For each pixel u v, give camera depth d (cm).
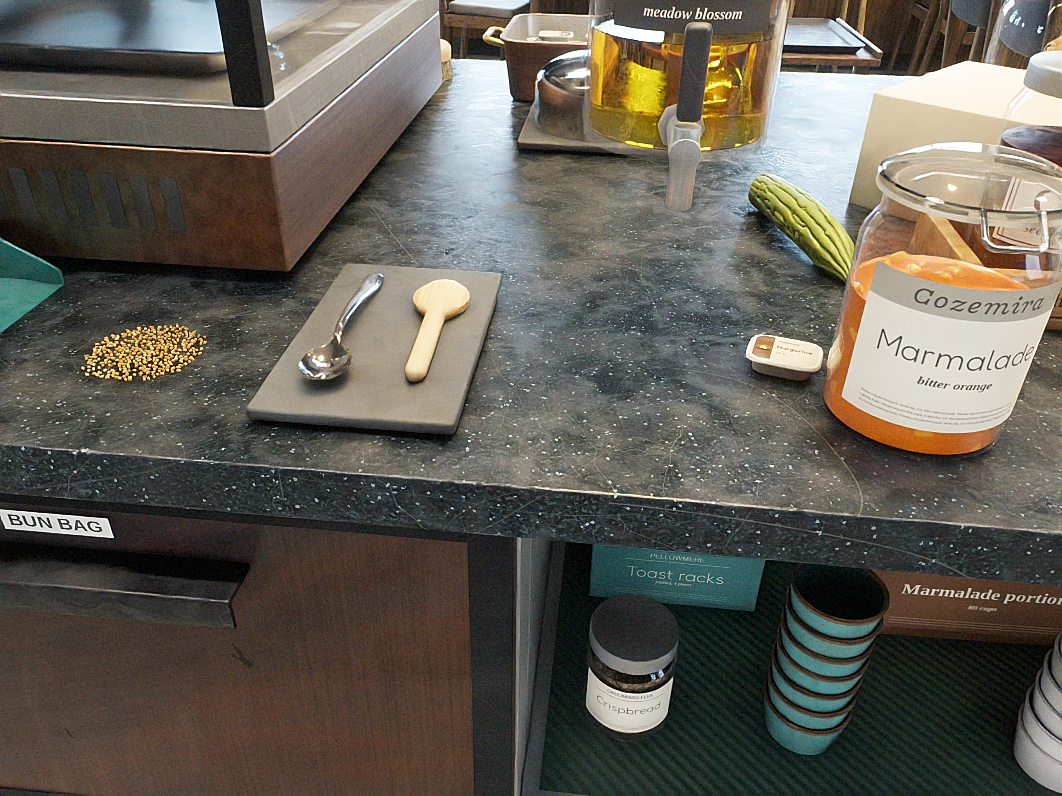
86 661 61.5
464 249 70.2
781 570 93.2
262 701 61.8
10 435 47.8
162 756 67.0
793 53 232.1
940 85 77.3
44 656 61.7
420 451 47.1
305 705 61.5
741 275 66.8
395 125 89.6
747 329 59.5
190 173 59.7
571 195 81.2
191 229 62.0
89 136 59.0
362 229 73.4
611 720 73.9
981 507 43.9
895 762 74.1
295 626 57.0
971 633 85.0
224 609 51.7
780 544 44.7
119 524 53.6
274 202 60.1
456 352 53.8
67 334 57.3
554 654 83.1
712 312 61.5
